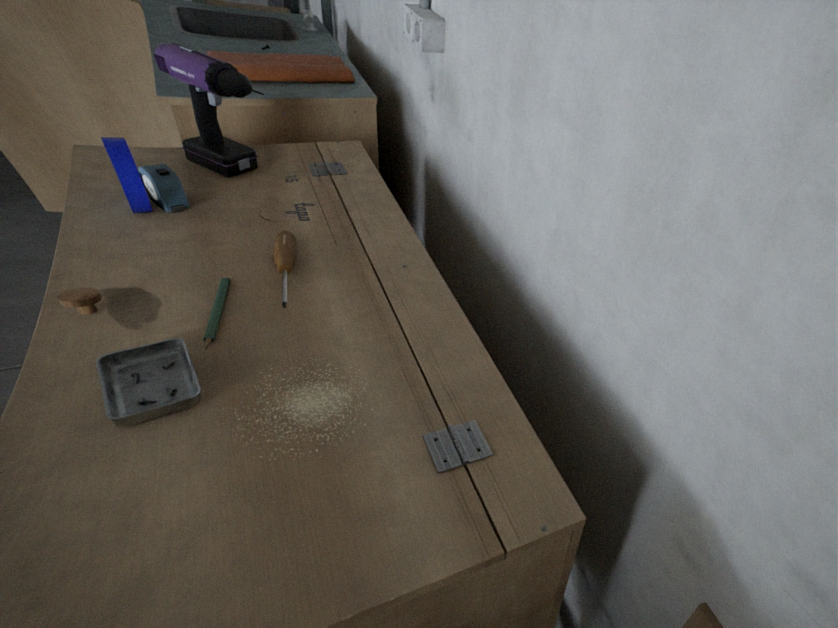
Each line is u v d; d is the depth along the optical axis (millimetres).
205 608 522
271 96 1303
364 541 590
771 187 536
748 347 598
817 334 521
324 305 876
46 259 2082
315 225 1049
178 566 546
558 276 941
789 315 544
